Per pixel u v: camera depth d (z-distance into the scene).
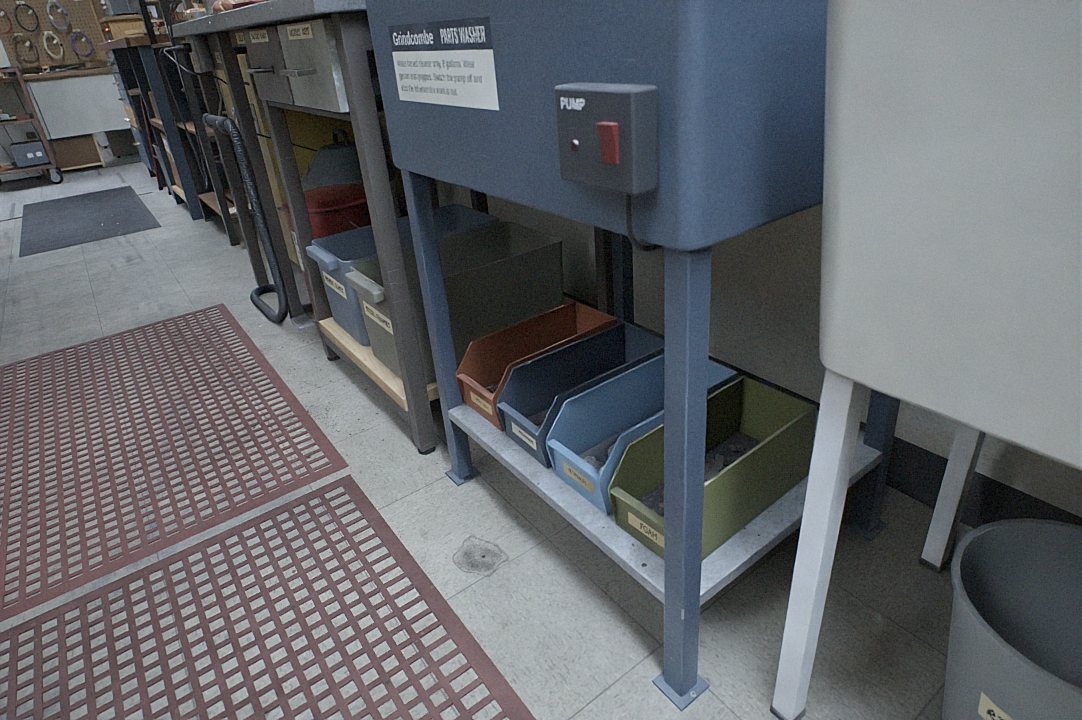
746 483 0.929
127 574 1.233
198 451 1.583
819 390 1.357
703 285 0.668
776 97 0.630
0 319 2.518
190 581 1.199
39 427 1.747
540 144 0.763
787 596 1.065
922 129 0.482
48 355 2.175
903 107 0.487
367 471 1.460
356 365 1.723
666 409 0.743
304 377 1.888
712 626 1.025
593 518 1.009
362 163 1.228
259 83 1.586
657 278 1.659
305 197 1.960
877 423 1.083
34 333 2.360
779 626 1.015
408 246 1.690
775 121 0.640
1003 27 0.420
